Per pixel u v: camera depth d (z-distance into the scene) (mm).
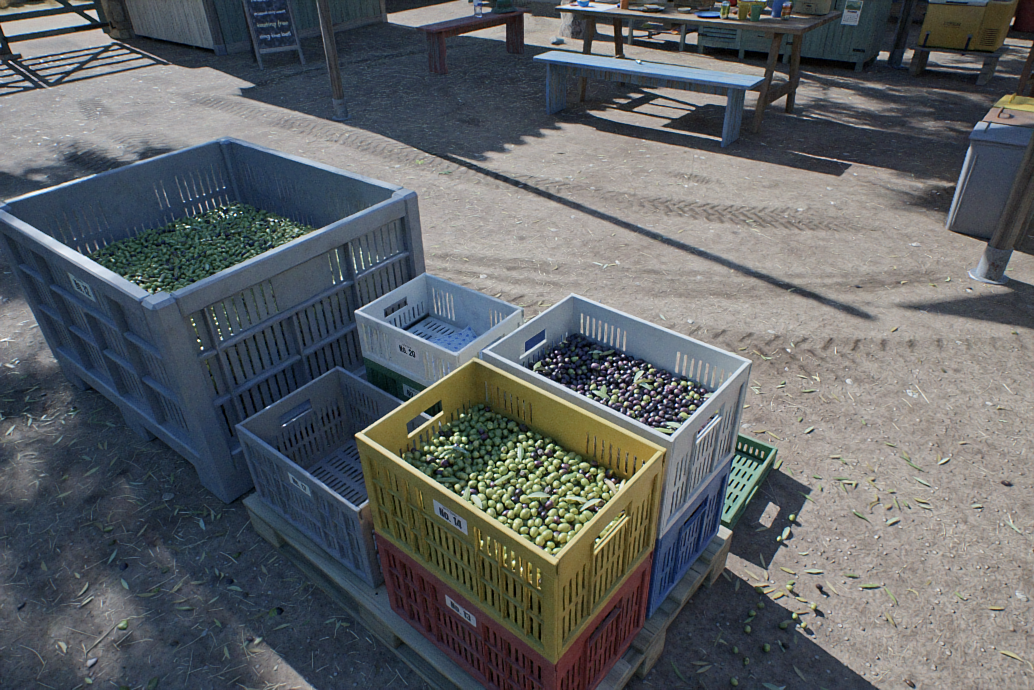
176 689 1763
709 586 1956
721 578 1989
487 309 2110
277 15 7597
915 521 2141
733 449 1746
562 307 1856
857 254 3615
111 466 2456
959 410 2565
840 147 4996
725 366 1646
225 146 3038
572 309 1900
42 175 5021
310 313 2313
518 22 7806
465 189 4544
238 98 6676
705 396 1661
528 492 1429
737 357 1614
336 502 1698
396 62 7792
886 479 2291
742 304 3238
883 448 2412
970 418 2527
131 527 2219
